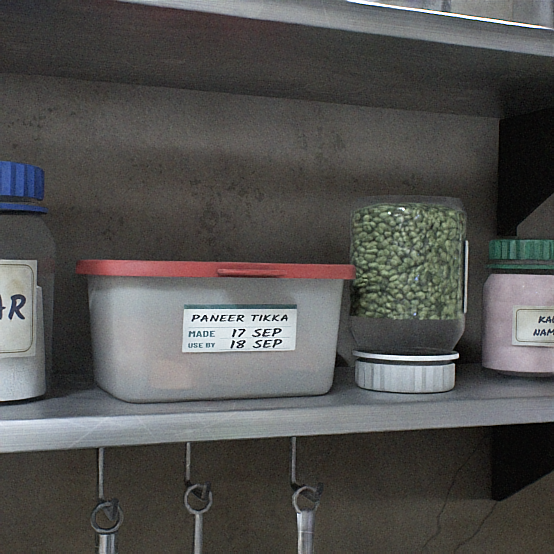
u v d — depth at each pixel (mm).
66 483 816
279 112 889
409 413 678
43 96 805
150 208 842
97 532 677
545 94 841
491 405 705
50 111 807
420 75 769
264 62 731
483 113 948
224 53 703
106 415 594
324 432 652
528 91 829
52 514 812
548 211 1011
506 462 957
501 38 675
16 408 613
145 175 840
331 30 629
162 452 849
